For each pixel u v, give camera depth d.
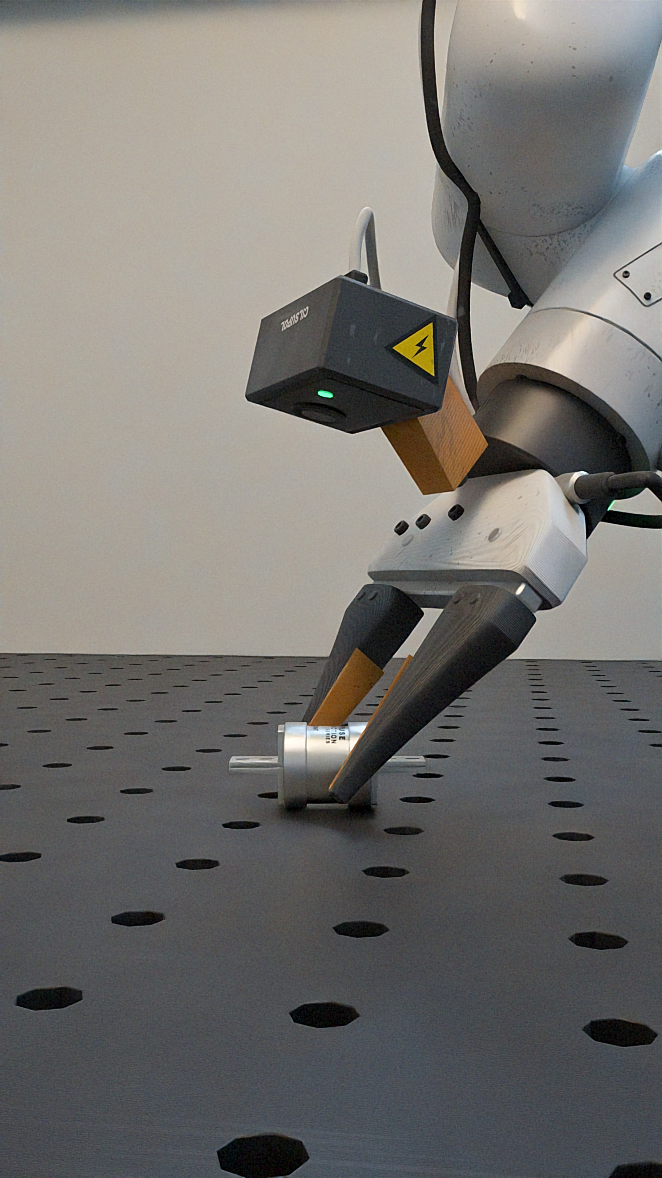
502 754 0.509
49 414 1.193
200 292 1.168
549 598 0.363
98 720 0.630
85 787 0.426
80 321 1.187
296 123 1.152
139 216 1.177
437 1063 0.183
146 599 1.178
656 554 1.101
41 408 1.194
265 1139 0.160
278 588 1.157
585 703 0.722
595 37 0.387
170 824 0.362
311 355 0.358
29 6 1.194
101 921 0.259
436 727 0.602
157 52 1.173
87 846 0.332
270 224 1.156
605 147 0.415
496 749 0.524
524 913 0.266
